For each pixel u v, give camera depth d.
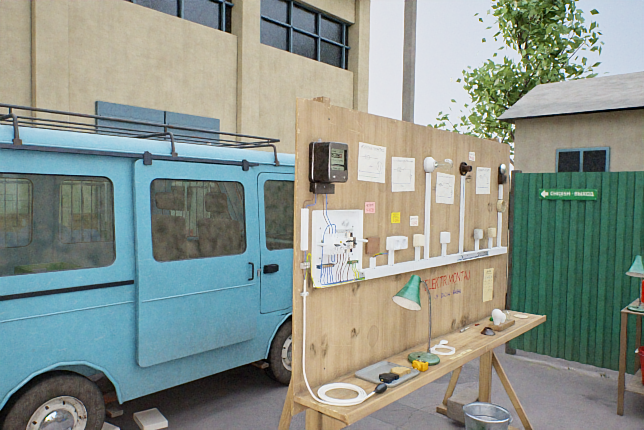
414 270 2.556
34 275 2.579
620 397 3.607
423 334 2.651
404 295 2.184
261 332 3.758
